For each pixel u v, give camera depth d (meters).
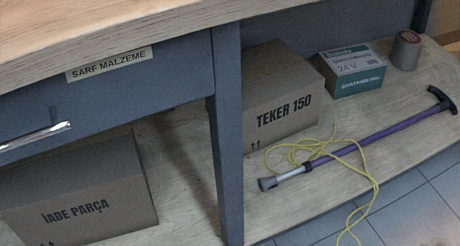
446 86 1.348
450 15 1.741
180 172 1.119
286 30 1.379
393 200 1.246
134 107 0.524
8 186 0.817
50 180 0.830
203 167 1.129
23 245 0.943
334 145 1.169
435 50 1.513
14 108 0.440
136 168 0.854
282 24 1.354
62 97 0.463
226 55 0.552
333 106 1.288
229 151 0.690
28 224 0.824
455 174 1.301
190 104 1.317
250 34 1.325
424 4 1.499
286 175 1.066
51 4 0.443
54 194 0.804
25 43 0.383
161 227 0.993
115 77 0.481
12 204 0.782
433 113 1.225
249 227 0.987
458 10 1.745
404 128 1.206
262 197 1.051
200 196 1.059
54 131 0.437
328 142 1.164
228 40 0.536
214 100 0.604
